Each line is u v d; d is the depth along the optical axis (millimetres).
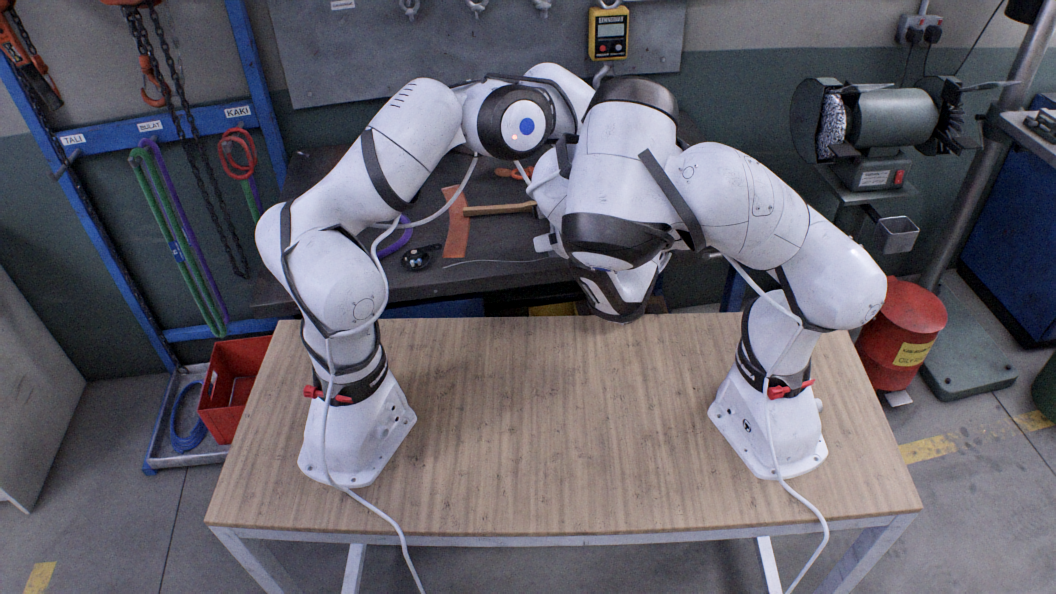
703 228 659
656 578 1673
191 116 1445
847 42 1800
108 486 1889
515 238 1424
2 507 1817
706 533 919
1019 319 2232
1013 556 1629
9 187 1656
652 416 1053
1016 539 1666
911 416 2033
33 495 1829
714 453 994
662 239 656
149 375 2255
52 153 1567
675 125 684
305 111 1695
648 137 647
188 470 1945
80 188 1526
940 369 2112
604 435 1028
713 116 1916
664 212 650
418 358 1163
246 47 1496
